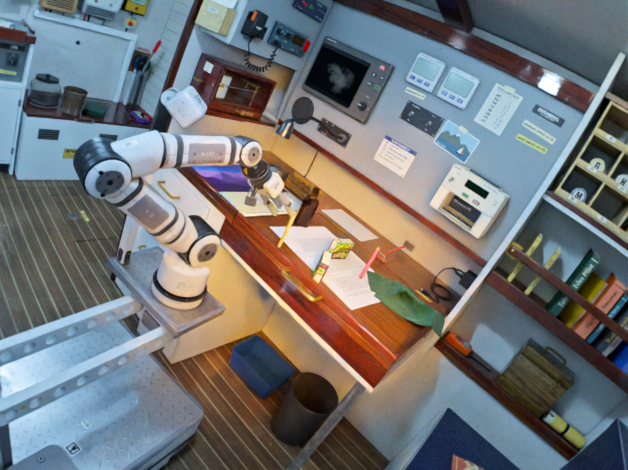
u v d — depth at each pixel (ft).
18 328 4.460
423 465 3.661
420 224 5.442
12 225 5.942
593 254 3.583
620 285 3.463
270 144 6.943
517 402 4.223
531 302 3.892
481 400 4.536
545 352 4.322
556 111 3.547
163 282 3.477
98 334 4.164
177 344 5.080
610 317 3.403
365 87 4.779
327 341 3.515
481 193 3.827
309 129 5.442
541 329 4.519
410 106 4.505
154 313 3.441
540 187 3.667
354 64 4.842
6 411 2.156
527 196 3.810
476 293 4.921
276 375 5.960
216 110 4.873
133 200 2.571
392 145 4.704
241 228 4.065
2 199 6.336
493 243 4.066
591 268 3.583
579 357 4.231
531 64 3.587
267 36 4.636
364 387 3.423
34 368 3.393
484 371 4.730
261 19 4.267
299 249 4.179
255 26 4.274
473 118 4.083
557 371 4.049
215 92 4.662
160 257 4.109
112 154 2.240
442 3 4.333
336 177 6.233
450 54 4.158
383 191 4.802
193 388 5.089
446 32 4.093
